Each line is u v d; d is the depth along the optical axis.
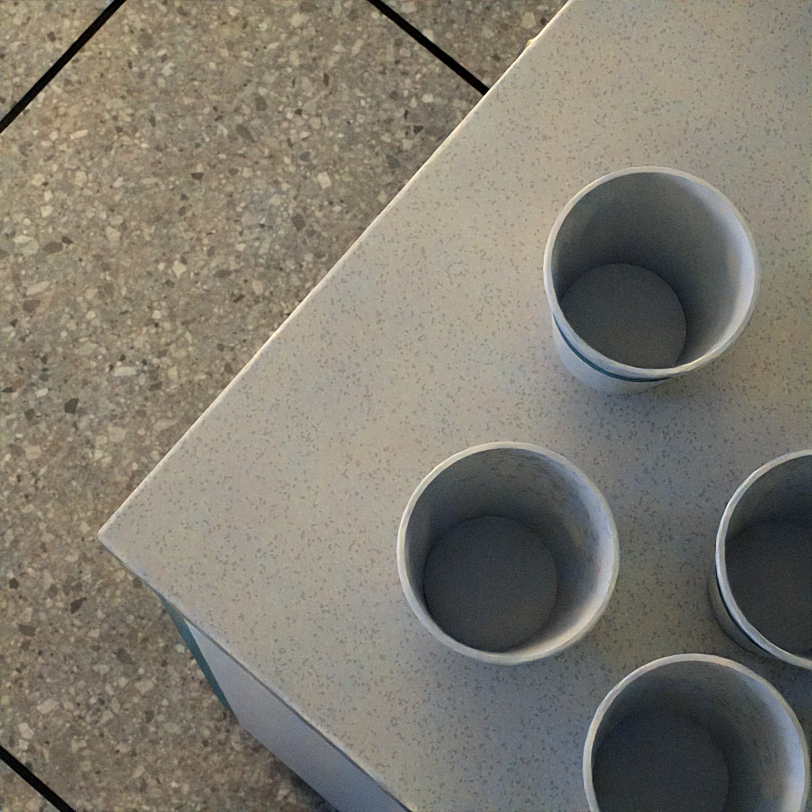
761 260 0.861
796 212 0.865
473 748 0.817
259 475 0.836
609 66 0.876
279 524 0.832
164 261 1.783
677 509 0.839
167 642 1.718
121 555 0.829
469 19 1.836
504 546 0.830
